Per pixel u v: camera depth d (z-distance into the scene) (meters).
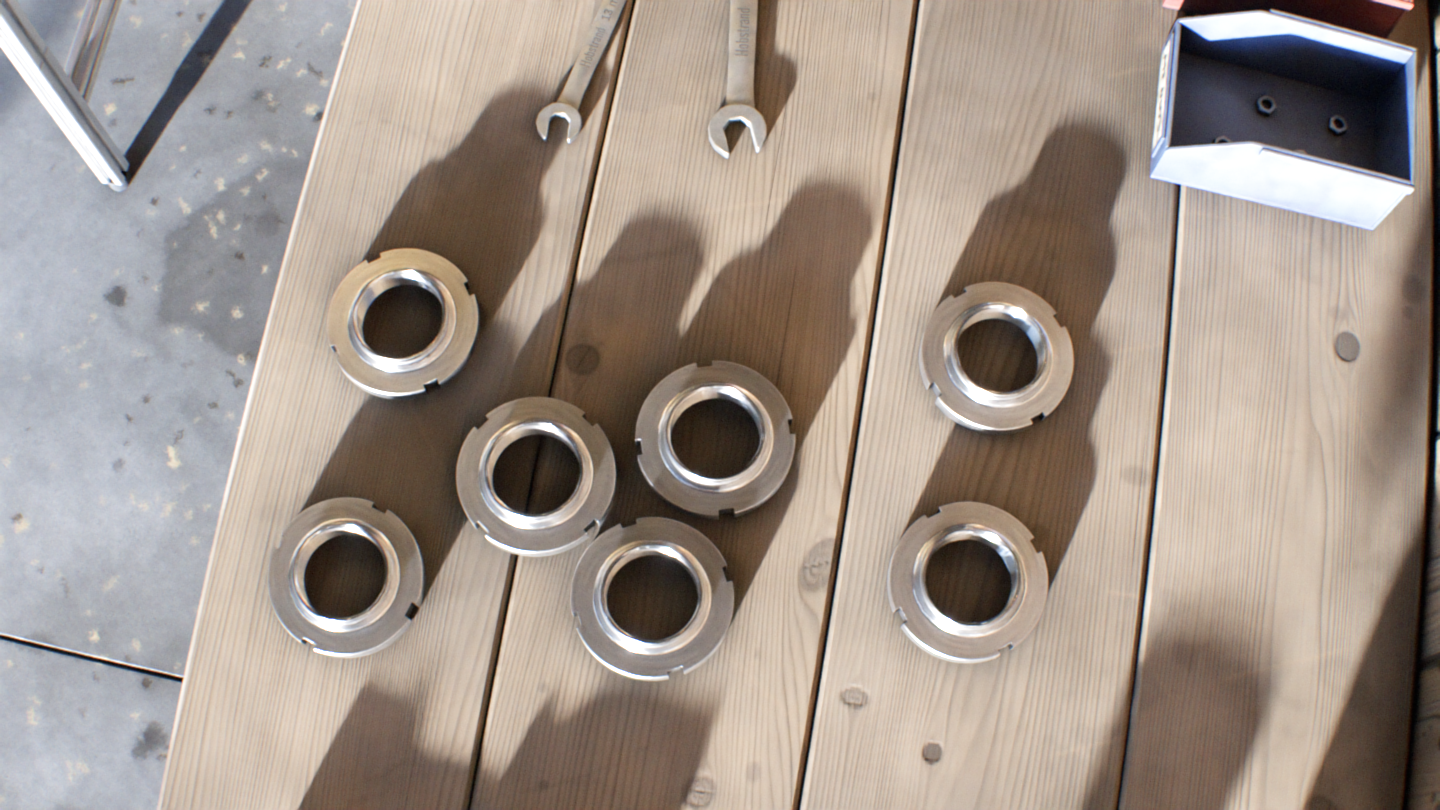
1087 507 0.988
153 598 1.825
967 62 1.073
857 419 1.005
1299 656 0.963
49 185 1.971
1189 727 0.950
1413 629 0.968
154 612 1.820
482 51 1.070
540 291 1.022
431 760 0.939
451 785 0.935
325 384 1.003
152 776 1.766
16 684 1.791
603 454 0.980
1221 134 1.058
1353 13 1.043
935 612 0.949
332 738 0.941
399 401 1.001
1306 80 1.067
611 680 0.955
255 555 0.972
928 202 1.044
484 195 1.040
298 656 0.955
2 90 2.010
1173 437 1.002
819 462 0.994
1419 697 0.964
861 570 0.976
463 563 0.973
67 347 1.910
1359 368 1.017
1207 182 1.039
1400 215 1.049
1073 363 1.014
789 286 1.026
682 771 0.940
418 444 0.993
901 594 0.959
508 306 1.019
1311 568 0.979
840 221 1.039
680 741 0.945
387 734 0.943
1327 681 0.959
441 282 1.010
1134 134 1.061
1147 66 1.076
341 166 1.045
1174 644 0.965
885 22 1.081
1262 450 1.000
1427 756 0.932
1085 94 1.069
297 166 1.981
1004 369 1.013
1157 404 1.008
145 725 1.782
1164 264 1.035
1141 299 1.028
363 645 0.945
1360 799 0.938
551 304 1.020
